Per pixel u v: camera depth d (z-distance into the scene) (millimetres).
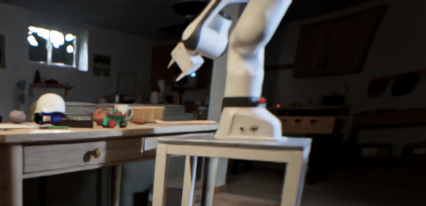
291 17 6218
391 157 5630
